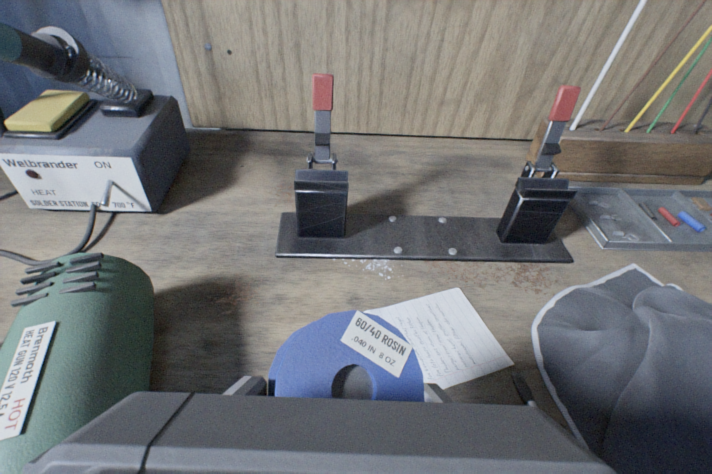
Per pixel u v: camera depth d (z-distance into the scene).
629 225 0.383
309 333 0.123
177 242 0.334
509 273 0.329
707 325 0.251
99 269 0.221
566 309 0.276
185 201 0.376
